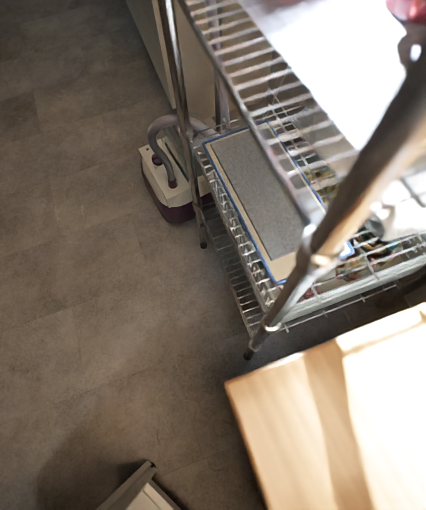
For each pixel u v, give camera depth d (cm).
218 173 58.5
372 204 15.4
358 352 24.7
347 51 29.5
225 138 61.2
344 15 31.6
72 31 176.2
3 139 146.7
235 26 111.0
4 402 100.6
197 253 116.9
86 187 132.4
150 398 98.2
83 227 124.7
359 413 23.0
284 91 127.9
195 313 108.0
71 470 91.9
